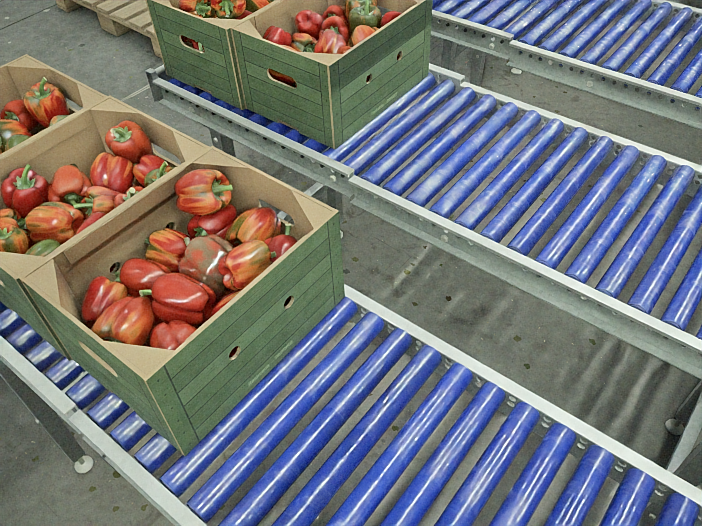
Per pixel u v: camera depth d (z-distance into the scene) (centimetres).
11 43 354.1
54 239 107.7
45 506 181.2
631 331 118.1
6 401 203.9
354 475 186.2
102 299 100.1
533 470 93.8
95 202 112.7
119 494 183.3
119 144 120.4
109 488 184.5
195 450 98.1
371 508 92.0
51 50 348.5
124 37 356.9
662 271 119.1
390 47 148.2
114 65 337.4
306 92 142.6
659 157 141.9
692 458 126.4
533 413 100.4
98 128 128.5
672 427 193.3
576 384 205.5
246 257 97.5
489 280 235.1
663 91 161.2
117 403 104.9
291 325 106.2
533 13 190.9
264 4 166.4
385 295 231.0
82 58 342.5
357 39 149.3
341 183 148.0
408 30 151.3
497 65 332.7
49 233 110.7
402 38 150.7
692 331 218.7
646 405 200.1
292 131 154.4
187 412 92.5
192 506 92.2
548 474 93.6
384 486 93.7
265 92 152.4
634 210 132.6
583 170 140.1
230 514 91.5
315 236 99.5
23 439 195.1
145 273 102.5
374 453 190.6
